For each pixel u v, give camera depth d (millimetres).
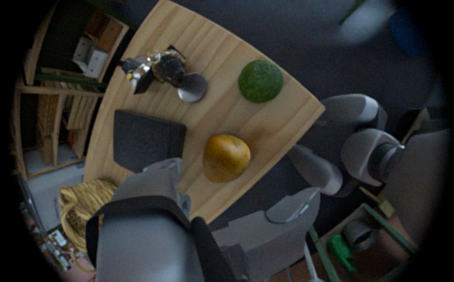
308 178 381
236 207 1156
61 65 768
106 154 290
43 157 853
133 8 965
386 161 179
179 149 226
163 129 208
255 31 867
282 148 216
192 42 207
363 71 774
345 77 815
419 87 656
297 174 1012
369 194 804
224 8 862
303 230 52
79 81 757
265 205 1106
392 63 694
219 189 249
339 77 825
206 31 200
